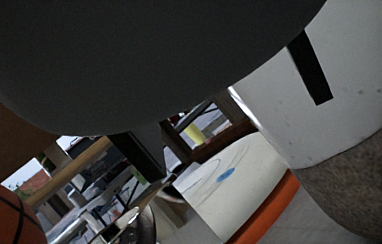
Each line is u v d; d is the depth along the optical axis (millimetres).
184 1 72
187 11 73
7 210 597
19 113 94
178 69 80
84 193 3439
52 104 86
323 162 199
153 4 72
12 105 92
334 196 207
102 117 87
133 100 83
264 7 78
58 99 84
